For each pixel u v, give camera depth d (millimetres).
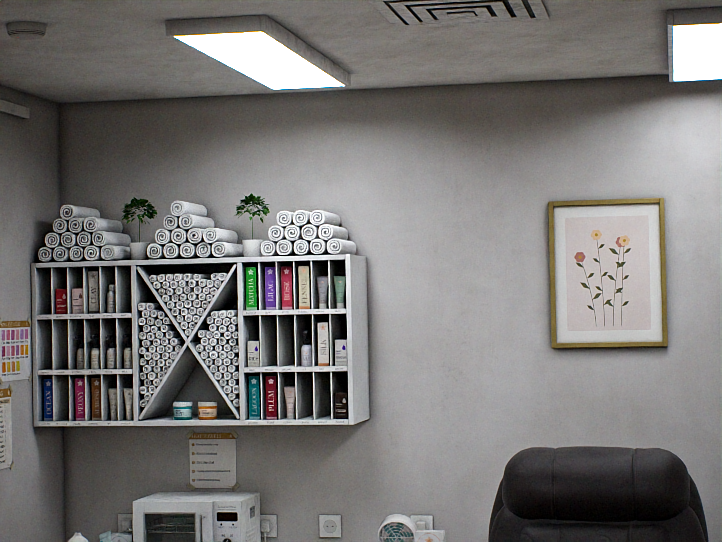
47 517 6078
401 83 5925
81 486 6244
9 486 5741
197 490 6153
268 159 6125
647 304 5826
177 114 6198
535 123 5930
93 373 5919
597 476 5156
